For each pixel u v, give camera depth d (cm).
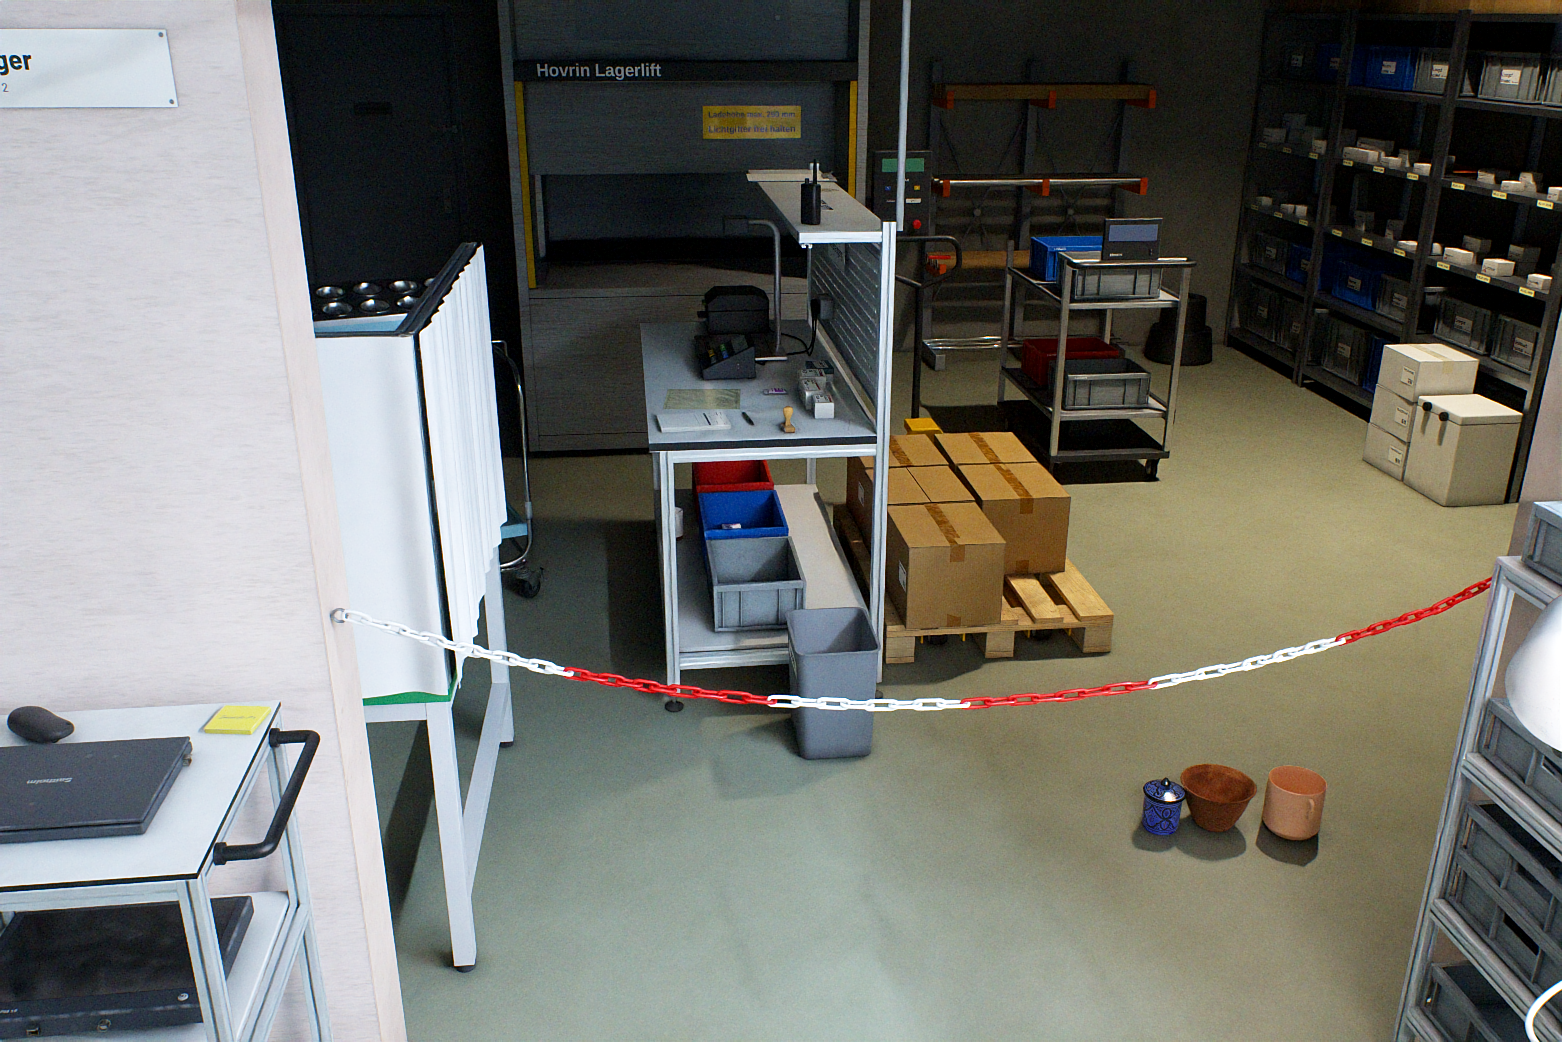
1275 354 815.2
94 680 222.3
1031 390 649.8
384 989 260.8
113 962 208.1
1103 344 672.2
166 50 188.5
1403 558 540.4
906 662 452.0
